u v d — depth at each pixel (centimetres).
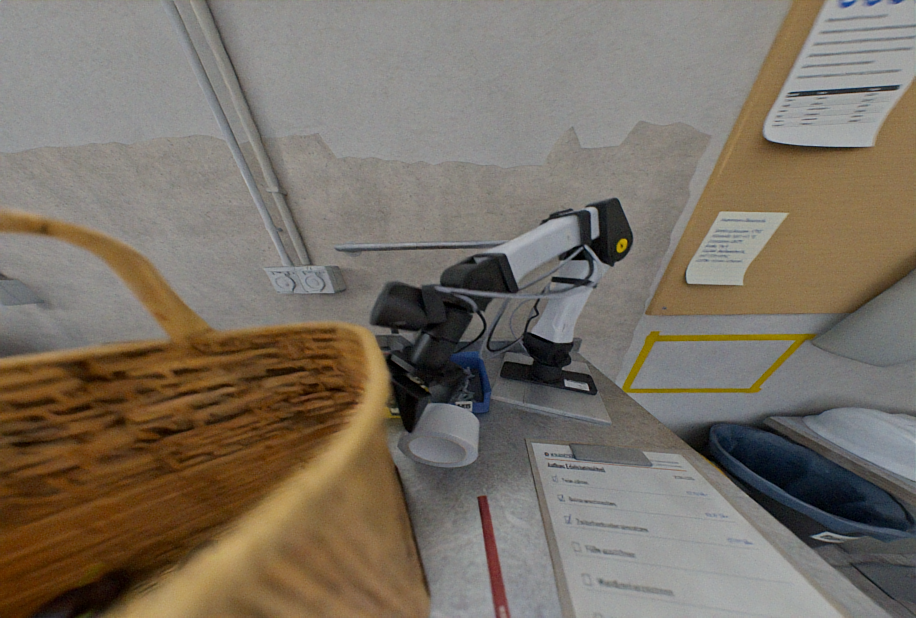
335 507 5.4
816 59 31.2
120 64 33.9
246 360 16.0
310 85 34.8
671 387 69.7
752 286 49.6
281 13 31.0
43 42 32.8
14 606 13.8
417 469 26.6
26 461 12.2
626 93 34.7
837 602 15.8
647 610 15.6
